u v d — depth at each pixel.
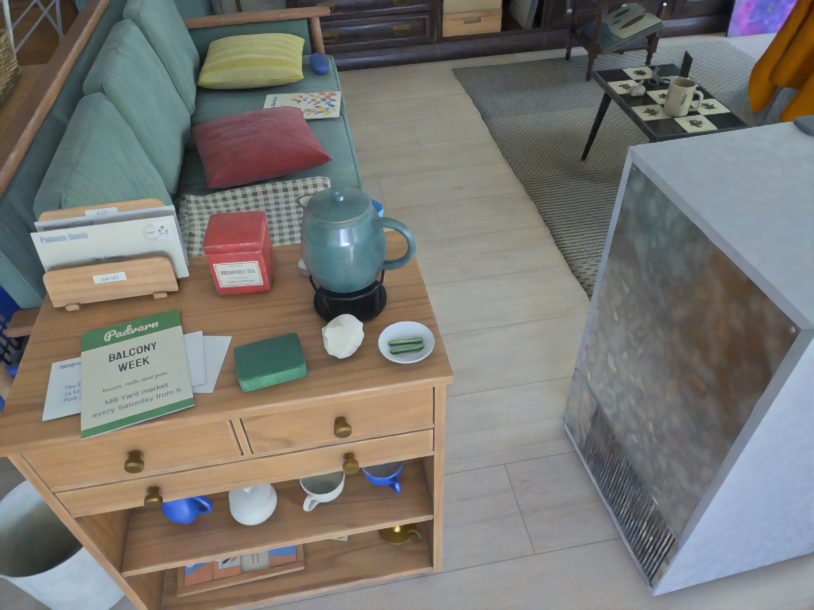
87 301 1.002
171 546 1.144
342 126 2.155
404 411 0.927
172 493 0.962
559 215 2.399
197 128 1.971
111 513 1.110
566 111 3.044
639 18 3.179
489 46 3.564
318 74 2.431
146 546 1.146
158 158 1.724
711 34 3.744
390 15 3.370
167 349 0.922
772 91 2.695
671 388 1.112
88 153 1.308
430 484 1.148
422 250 2.274
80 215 0.992
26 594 1.394
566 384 1.790
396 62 3.529
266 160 1.807
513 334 1.945
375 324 0.955
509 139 2.854
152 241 1.001
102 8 2.014
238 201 1.749
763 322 0.854
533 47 3.615
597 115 2.520
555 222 2.366
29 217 1.276
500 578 1.388
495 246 2.278
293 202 1.737
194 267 1.073
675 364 1.086
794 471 1.049
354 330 0.885
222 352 0.920
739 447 0.954
